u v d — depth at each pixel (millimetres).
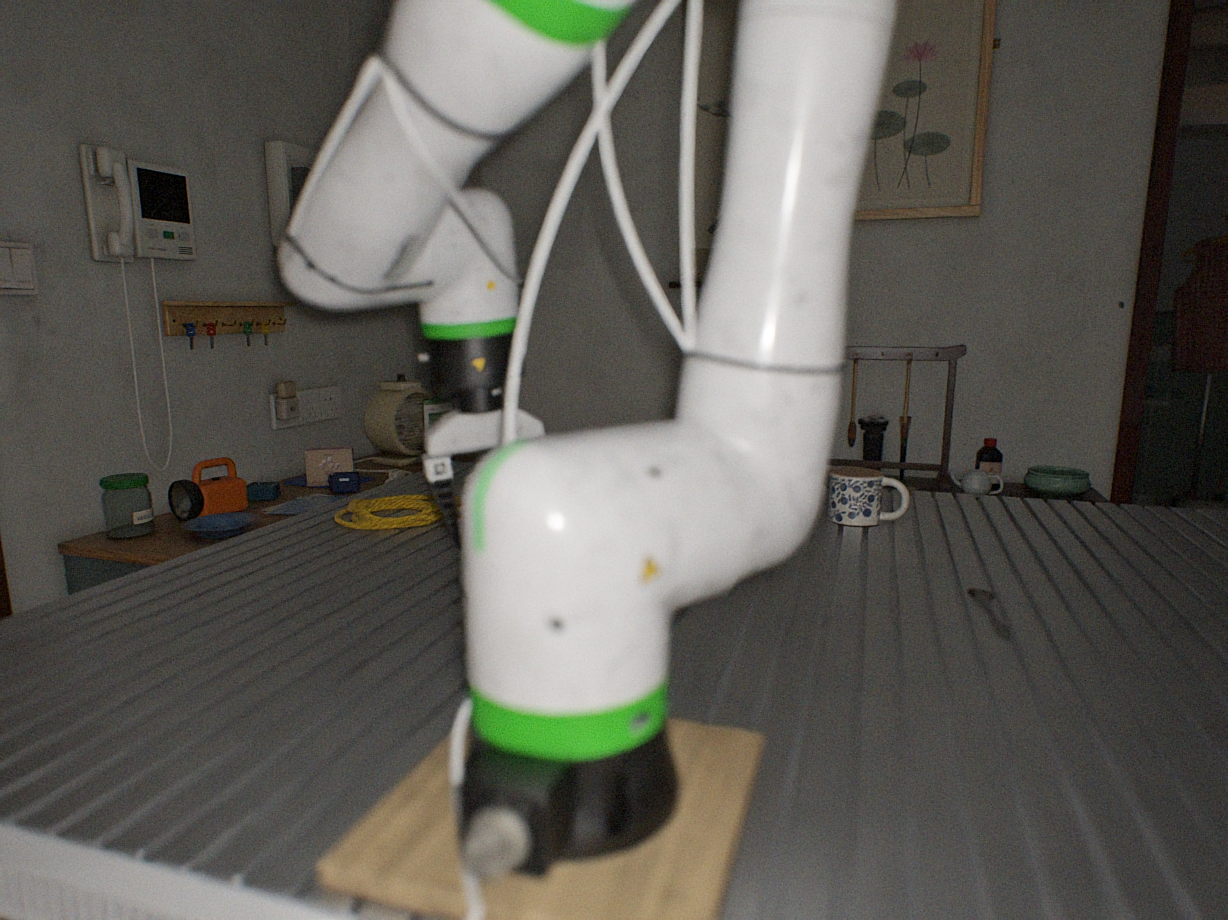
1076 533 1280
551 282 2431
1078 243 1978
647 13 2200
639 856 498
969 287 2073
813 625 906
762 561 598
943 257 2079
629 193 2307
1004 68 1960
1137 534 1268
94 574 1434
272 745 659
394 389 2120
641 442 530
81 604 975
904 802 601
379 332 2325
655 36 2205
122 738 670
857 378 2201
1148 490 4367
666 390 2379
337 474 1819
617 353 2406
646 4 2197
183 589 1026
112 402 1528
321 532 1294
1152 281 1932
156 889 499
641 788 512
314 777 613
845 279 580
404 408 2120
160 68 1584
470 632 515
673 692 755
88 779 619
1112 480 2043
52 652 838
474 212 767
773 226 547
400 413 2168
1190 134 4014
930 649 842
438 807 548
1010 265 2034
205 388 1737
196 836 545
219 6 1712
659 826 519
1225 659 824
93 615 940
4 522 1350
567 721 486
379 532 1287
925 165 2043
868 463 2141
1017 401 2086
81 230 1449
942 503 1471
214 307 1729
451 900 466
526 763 477
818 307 560
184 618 930
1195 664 805
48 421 1412
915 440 2183
